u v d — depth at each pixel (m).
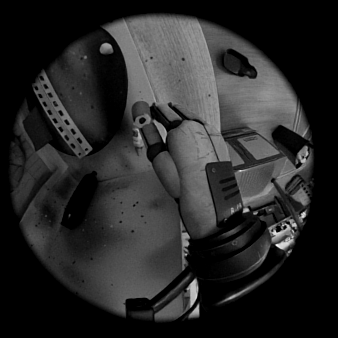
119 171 0.305
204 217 0.055
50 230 0.194
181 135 0.065
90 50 0.092
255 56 0.459
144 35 0.104
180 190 0.067
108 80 0.133
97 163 0.288
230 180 0.063
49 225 0.197
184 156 0.063
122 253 0.146
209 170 0.059
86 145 0.206
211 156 0.064
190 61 0.136
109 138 0.207
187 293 1.088
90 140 0.209
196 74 0.152
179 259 0.121
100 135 0.202
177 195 0.069
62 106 0.149
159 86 0.172
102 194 0.283
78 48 0.083
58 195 0.261
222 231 0.053
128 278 0.111
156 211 0.196
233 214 0.054
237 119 0.943
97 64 0.112
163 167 0.071
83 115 0.170
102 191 0.294
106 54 0.094
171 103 0.098
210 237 0.053
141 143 0.218
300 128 0.775
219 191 0.056
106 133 0.199
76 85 0.129
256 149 0.678
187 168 0.062
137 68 0.141
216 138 0.073
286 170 1.355
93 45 0.087
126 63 0.133
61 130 0.187
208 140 0.068
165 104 0.092
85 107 0.160
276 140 0.909
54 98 0.128
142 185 0.262
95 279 0.110
